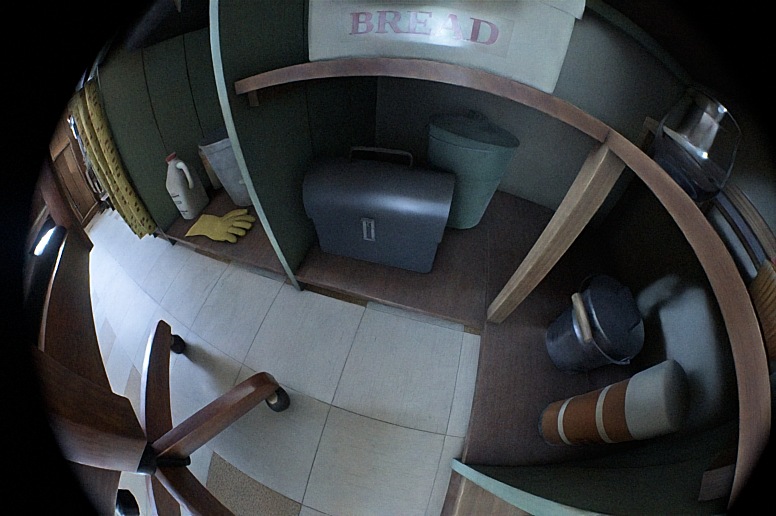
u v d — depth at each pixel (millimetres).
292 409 362
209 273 503
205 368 362
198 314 430
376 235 419
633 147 97
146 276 451
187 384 326
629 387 168
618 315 274
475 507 229
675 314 325
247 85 146
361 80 421
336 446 336
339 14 126
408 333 484
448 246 543
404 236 408
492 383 369
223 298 469
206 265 517
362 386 410
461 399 413
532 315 457
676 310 323
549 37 111
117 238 523
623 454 234
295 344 438
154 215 414
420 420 383
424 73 138
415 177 350
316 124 350
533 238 606
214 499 160
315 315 482
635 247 532
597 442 193
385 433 363
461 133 372
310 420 356
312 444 330
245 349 410
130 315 356
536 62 145
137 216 329
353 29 147
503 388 364
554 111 133
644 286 472
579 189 188
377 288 457
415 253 440
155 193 389
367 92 481
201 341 394
